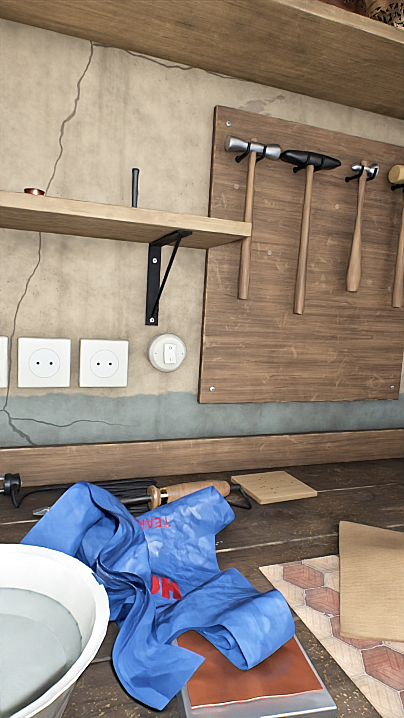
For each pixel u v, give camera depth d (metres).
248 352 0.915
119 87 0.785
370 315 1.007
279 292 0.922
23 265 0.768
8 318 0.770
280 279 0.919
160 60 0.802
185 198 0.849
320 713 0.354
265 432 0.973
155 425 0.885
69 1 0.661
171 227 0.651
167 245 0.848
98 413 0.844
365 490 0.866
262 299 0.910
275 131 0.875
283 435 0.962
